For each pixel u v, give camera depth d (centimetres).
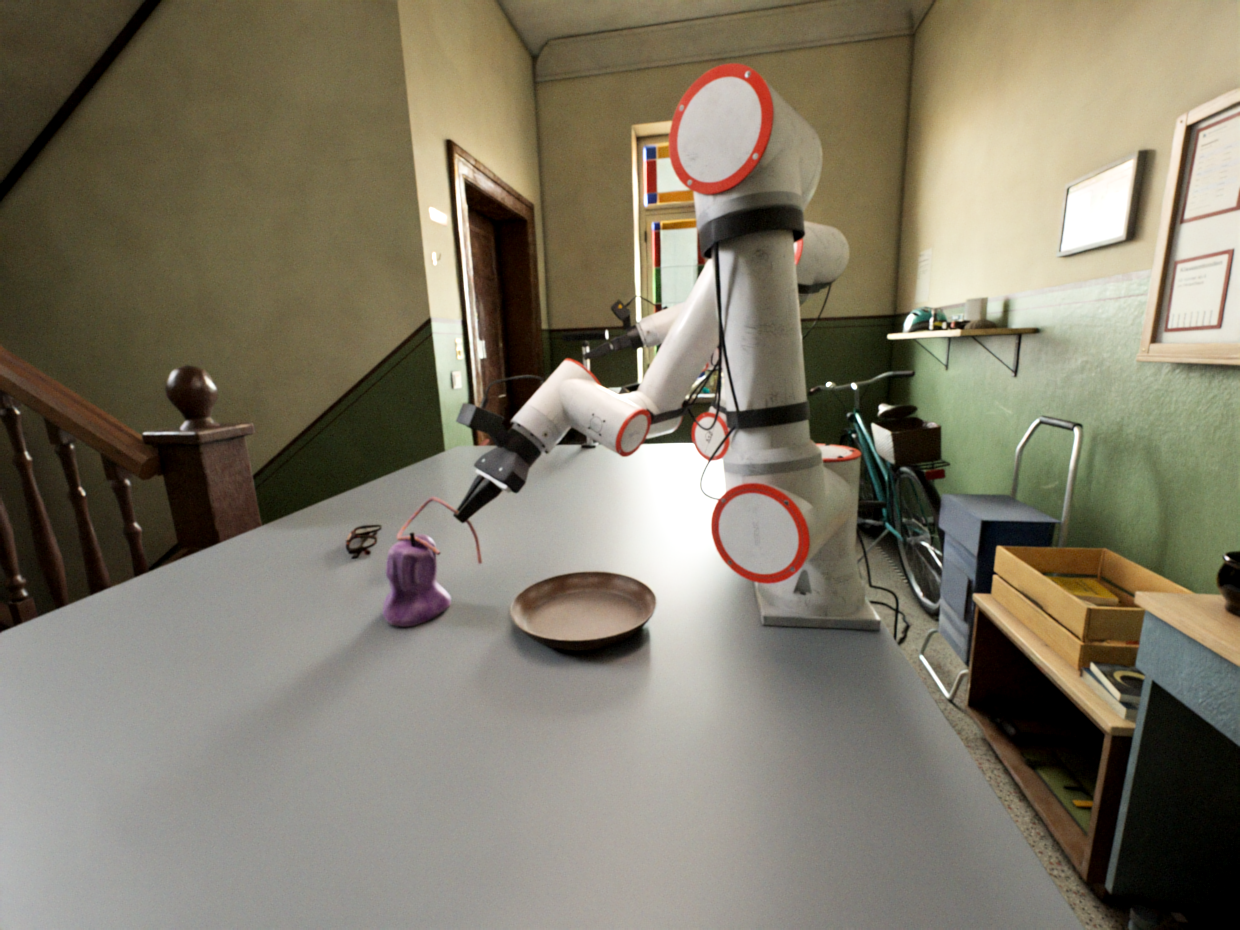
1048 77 195.3
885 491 380.5
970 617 181.3
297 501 269.1
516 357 375.2
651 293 407.9
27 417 288.0
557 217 387.1
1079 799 137.6
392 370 245.1
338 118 225.3
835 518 63.0
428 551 75.7
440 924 35.4
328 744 52.3
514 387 380.1
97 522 295.0
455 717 55.6
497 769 48.4
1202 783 103.2
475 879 38.3
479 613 77.7
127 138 243.9
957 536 187.3
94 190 252.3
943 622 203.0
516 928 35.0
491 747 51.2
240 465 131.0
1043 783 143.2
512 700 58.0
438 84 242.8
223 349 258.3
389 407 249.3
